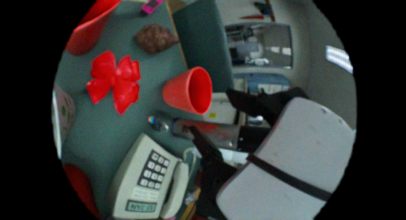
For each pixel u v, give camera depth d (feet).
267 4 1.956
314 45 1.715
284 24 2.530
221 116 2.800
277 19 2.582
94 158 0.192
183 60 0.872
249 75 5.689
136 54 0.429
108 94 0.315
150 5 0.252
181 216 0.830
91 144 0.197
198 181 1.156
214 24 0.630
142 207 0.262
